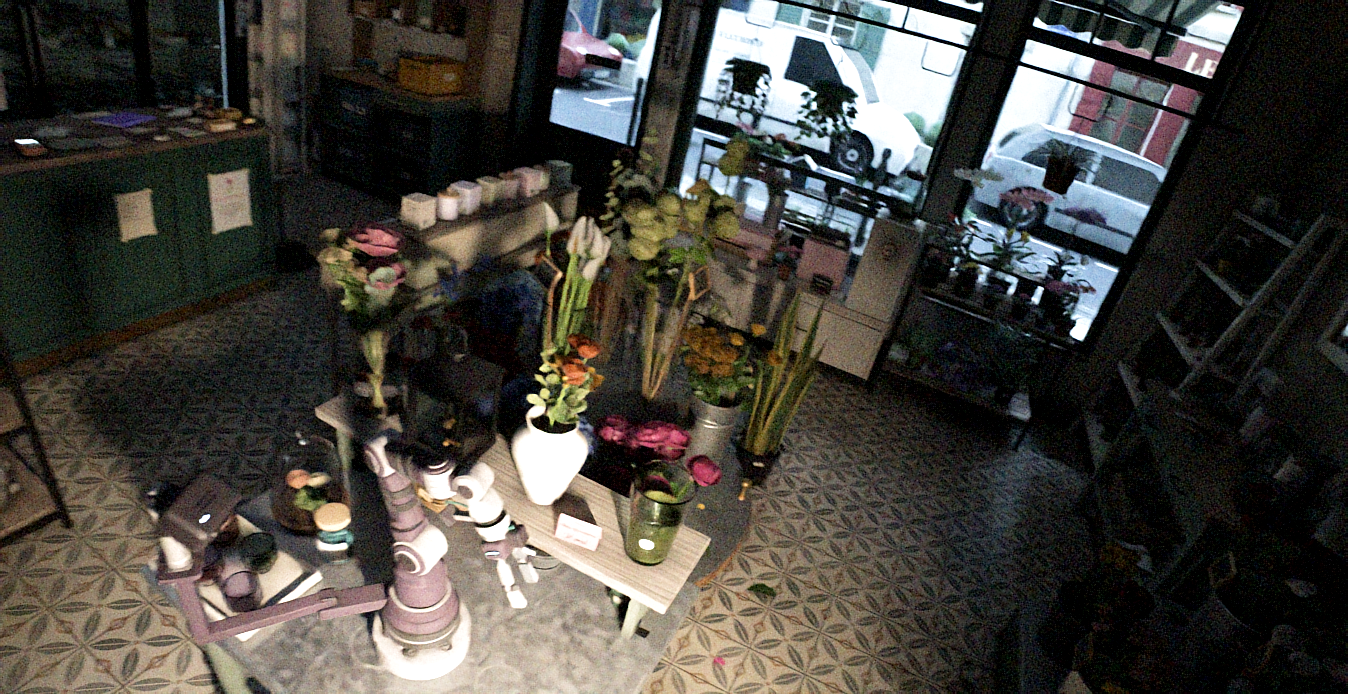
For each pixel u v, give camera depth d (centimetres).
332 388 262.3
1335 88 271.4
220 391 264.2
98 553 183.2
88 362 258.9
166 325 293.9
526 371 215.0
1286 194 293.4
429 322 198.2
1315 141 280.8
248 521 125.5
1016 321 331.0
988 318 377.4
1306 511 188.8
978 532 285.2
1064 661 194.6
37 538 181.3
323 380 287.5
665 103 426.9
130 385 253.2
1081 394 378.1
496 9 454.2
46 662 150.8
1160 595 205.2
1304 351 238.9
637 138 443.9
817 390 371.3
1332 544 154.4
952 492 309.0
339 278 120.9
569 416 122.3
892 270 349.8
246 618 92.9
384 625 104.5
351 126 493.1
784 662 207.4
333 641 107.6
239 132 292.0
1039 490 323.9
